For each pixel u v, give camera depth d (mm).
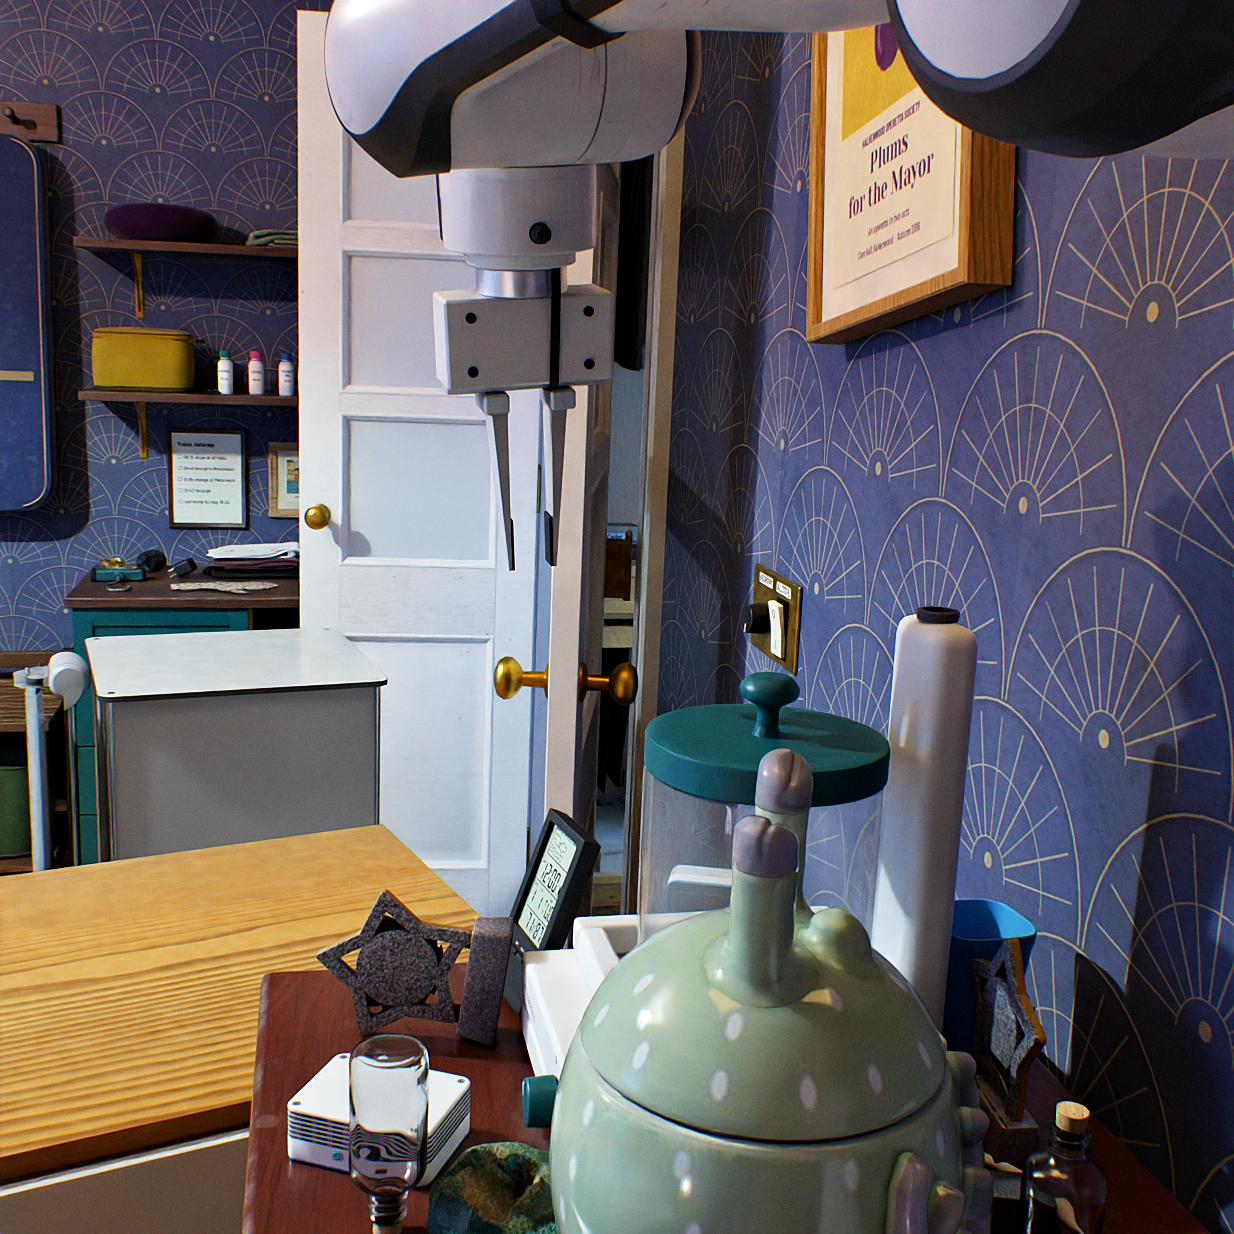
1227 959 770
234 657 2405
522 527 3068
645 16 512
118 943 1497
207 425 3687
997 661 1029
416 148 629
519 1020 946
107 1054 1272
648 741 798
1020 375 994
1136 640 855
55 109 3446
